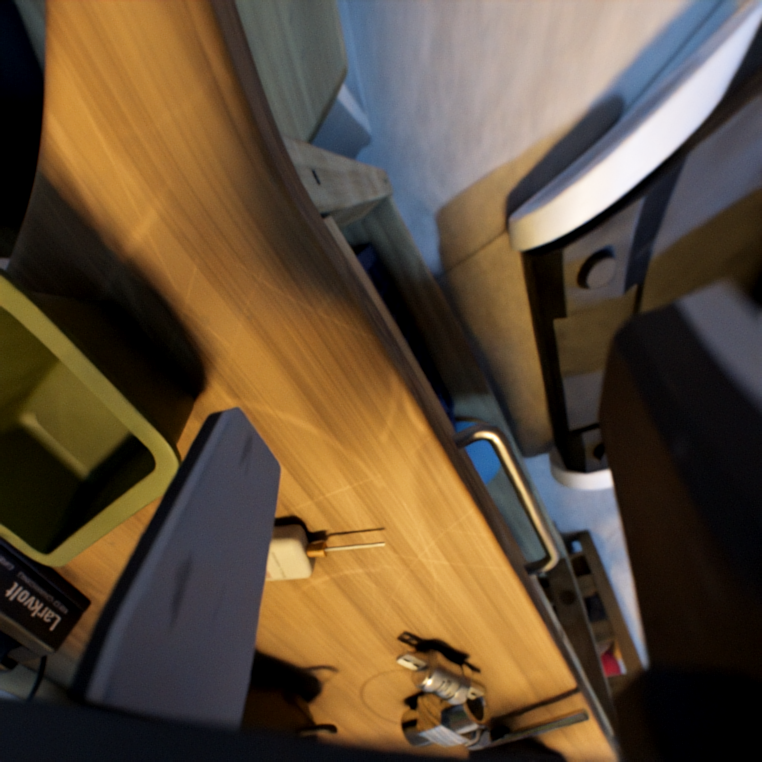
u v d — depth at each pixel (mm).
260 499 89
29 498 204
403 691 332
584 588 1117
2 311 132
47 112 138
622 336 58
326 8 415
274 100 441
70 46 130
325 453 197
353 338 160
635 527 57
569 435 870
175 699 62
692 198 649
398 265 745
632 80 717
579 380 791
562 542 1183
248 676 81
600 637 997
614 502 1161
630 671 897
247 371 177
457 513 207
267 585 273
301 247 142
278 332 163
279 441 197
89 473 227
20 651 299
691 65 651
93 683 53
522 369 973
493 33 703
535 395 1008
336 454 196
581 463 892
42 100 486
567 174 731
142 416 138
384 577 247
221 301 159
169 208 141
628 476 58
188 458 77
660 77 718
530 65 710
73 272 161
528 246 690
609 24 700
